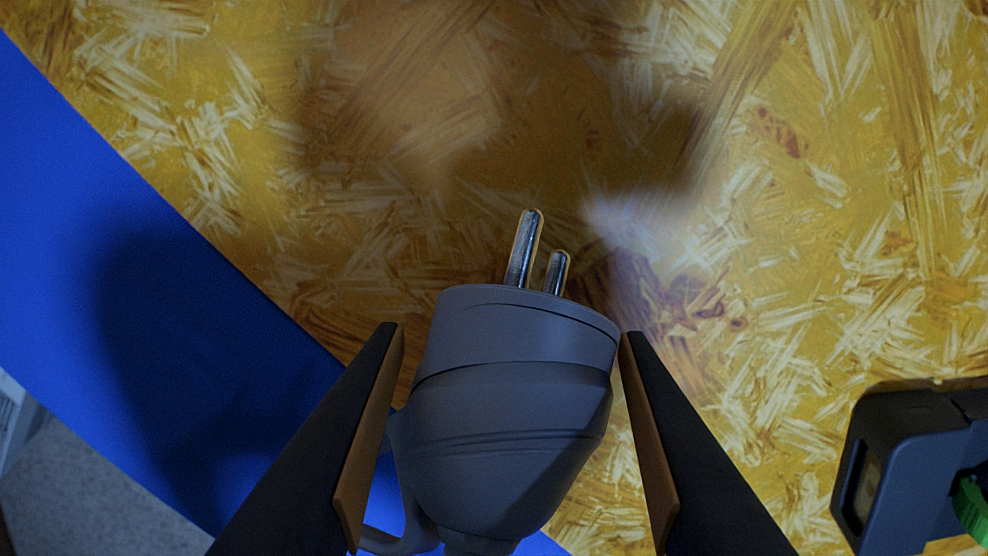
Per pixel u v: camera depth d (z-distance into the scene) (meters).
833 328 0.219
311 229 0.174
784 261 0.200
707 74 0.159
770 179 0.181
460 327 0.091
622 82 0.159
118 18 0.117
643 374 0.098
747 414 0.241
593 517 0.267
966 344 0.230
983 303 0.218
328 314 0.194
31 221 0.150
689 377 0.227
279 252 0.177
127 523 1.195
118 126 0.138
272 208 0.168
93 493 1.126
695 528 0.070
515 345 0.089
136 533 1.217
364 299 0.192
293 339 0.200
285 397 0.214
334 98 0.150
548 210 0.182
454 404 0.088
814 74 0.160
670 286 0.203
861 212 0.191
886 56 0.156
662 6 0.145
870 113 0.168
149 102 0.137
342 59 0.143
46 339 0.179
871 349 0.227
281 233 0.173
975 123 0.170
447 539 0.099
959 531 0.263
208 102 0.142
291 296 0.187
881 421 0.226
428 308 0.198
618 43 0.151
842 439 0.255
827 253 0.200
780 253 0.198
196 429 0.217
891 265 0.204
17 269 0.159
